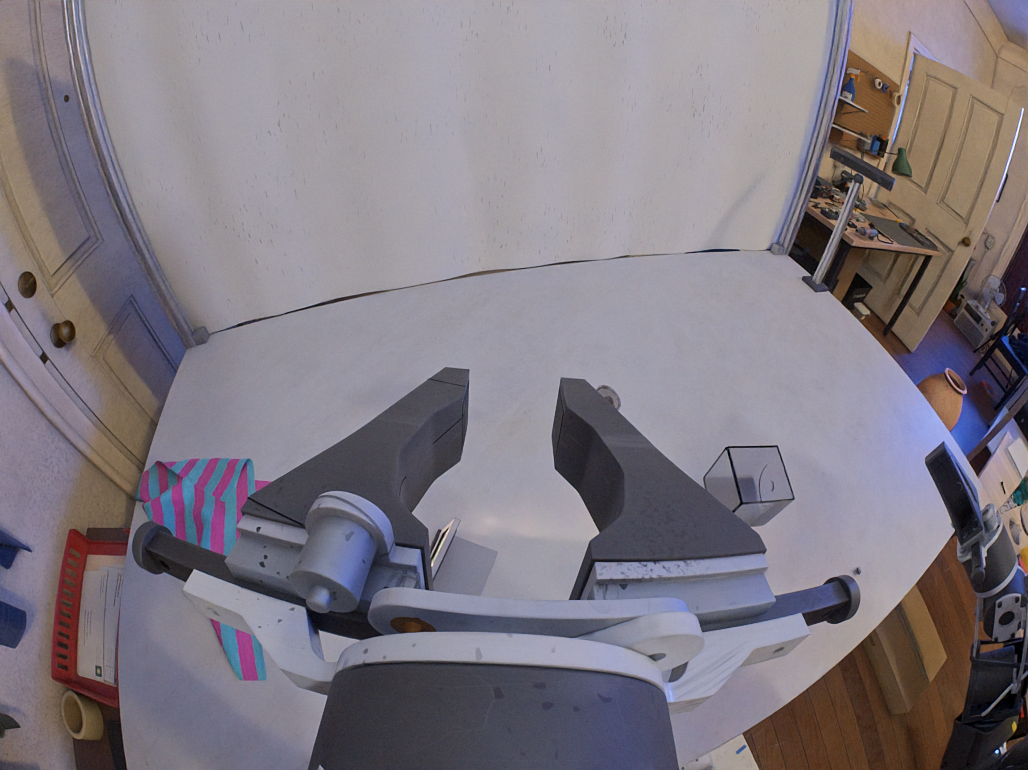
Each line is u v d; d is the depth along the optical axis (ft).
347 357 2.055
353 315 2.305
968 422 4.629
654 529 0.253
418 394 0.392
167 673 0.864
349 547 0.185
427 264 2.415
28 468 1.197
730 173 2.400
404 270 2.398
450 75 1.615
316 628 0.206
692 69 1.753
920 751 1.262
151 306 2.986
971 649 0.394
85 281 1.954
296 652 0.168
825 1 1.250
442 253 2.394
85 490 1.763
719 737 0.831
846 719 2.089
